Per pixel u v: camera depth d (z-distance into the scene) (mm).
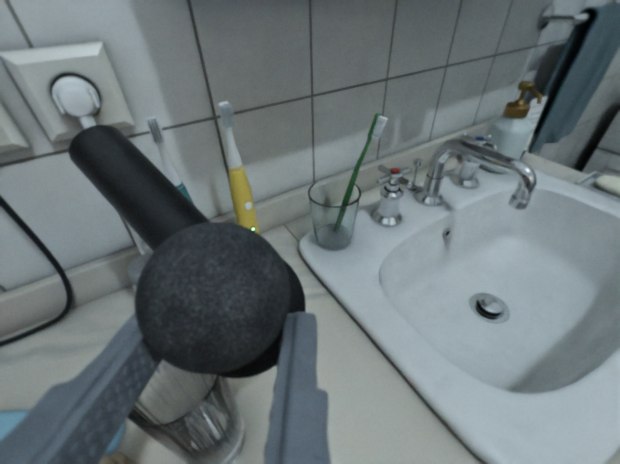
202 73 370
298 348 95
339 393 331
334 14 418
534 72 765
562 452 273
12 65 272
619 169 1170
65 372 356
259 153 471
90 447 76
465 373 329
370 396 328
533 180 408
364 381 340
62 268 371
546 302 554
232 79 392
